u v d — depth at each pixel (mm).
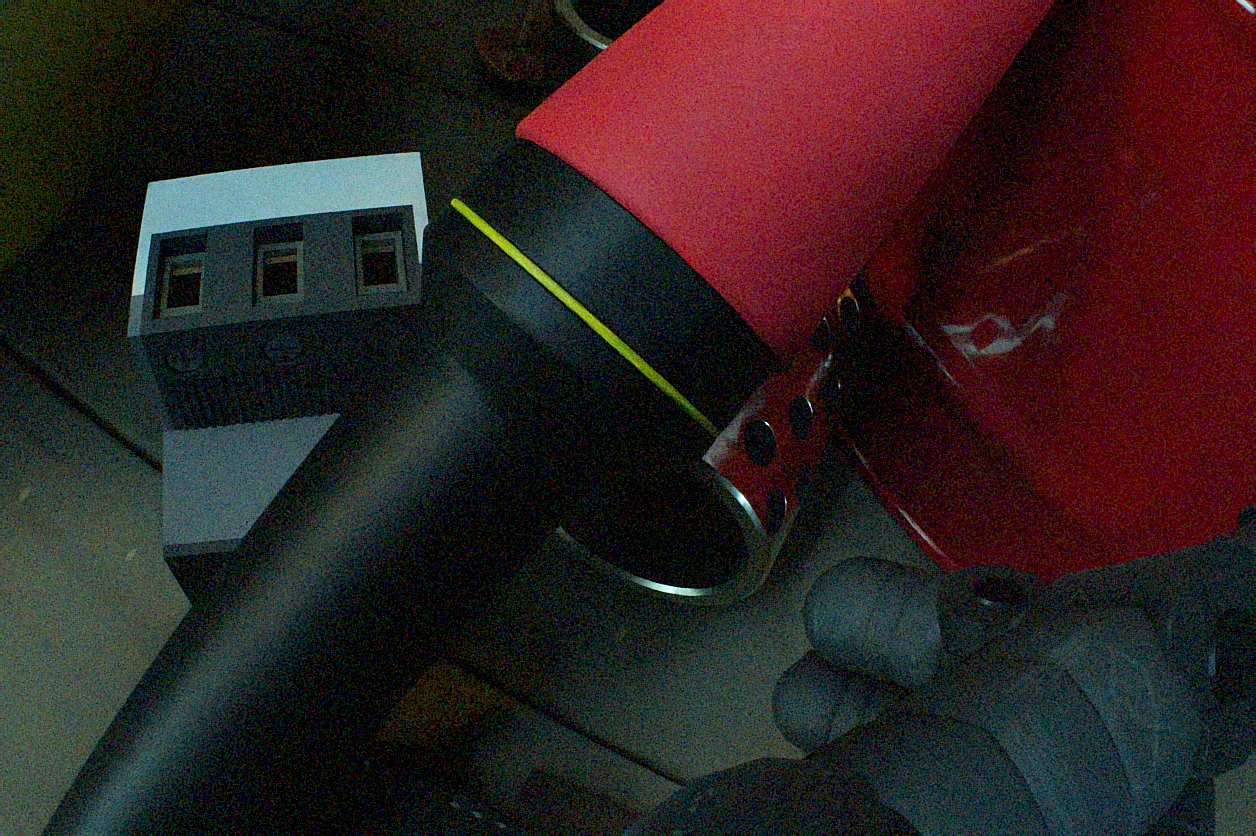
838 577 107
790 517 174
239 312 122
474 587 111
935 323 189
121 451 196
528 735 179
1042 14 109
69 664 166
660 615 199
